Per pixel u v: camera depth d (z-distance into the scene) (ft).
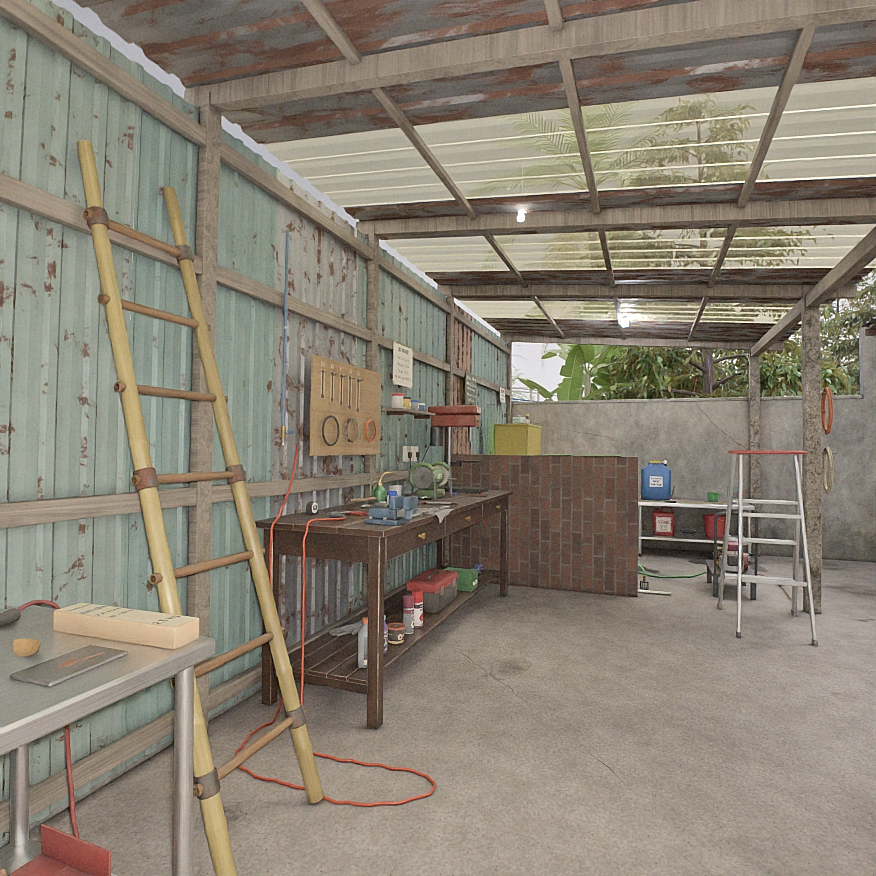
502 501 14.143
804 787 6.342
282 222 9.324
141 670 3.253
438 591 11.005
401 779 6.498
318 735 7.477
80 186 5.953
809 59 6.021
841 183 8.632
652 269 13.894
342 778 6.500
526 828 5.660
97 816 5.717
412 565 14.440
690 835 5.550
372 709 7.678
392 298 13.322
